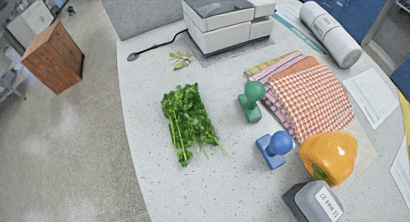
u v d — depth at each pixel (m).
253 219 0.202
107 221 0.765
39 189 0.831
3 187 0.775
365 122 0.260
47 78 1.147
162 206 0.220
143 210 0.815
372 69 0.337
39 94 1.410
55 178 0.896
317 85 0.277
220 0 0.377
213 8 0.323
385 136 0.235
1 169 0.879
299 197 0.158
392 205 0.156
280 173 0.234
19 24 1.625
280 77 0.295
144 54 0.402
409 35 0.882
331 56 0.367
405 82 0.974
